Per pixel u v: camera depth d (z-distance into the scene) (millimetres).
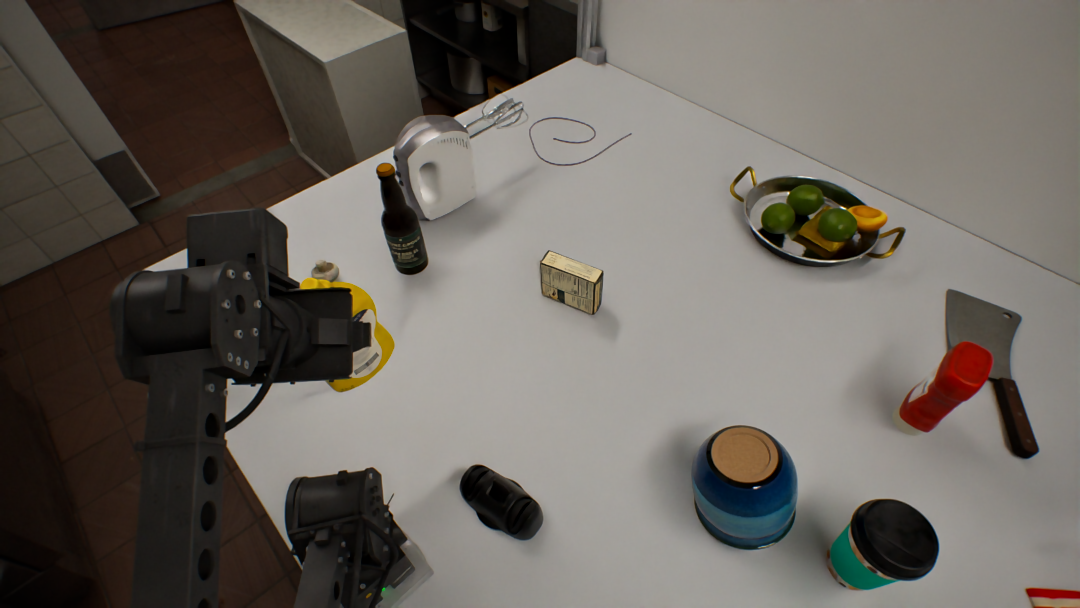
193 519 315
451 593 702
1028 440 793
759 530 665
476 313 994
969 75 965
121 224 2485
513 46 2610
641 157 1283
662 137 1332
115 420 1894
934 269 1043
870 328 958
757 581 705
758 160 1268
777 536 699
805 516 756
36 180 2178
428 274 1057
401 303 1012
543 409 868
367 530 579
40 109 2061
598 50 1544
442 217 1161
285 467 813
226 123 3068
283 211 1182
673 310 990
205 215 427
